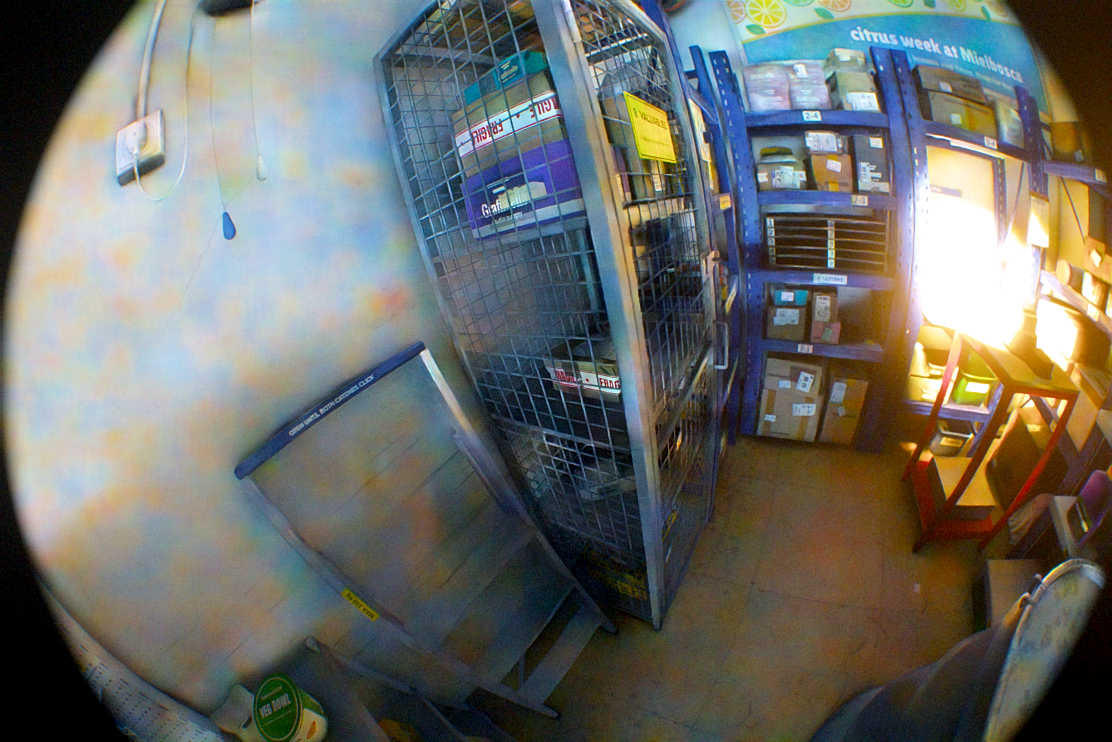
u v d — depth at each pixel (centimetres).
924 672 21.0
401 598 58.6
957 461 74.9
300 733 15.8
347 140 40.0
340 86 34.5
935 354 88.8
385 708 45.5
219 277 28.1
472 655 77.1
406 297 57.5
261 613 31.1
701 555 120.1
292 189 34.9
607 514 83.0
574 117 28.4
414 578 62.0
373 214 48.5
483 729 60.6
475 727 61.2
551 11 21.0
